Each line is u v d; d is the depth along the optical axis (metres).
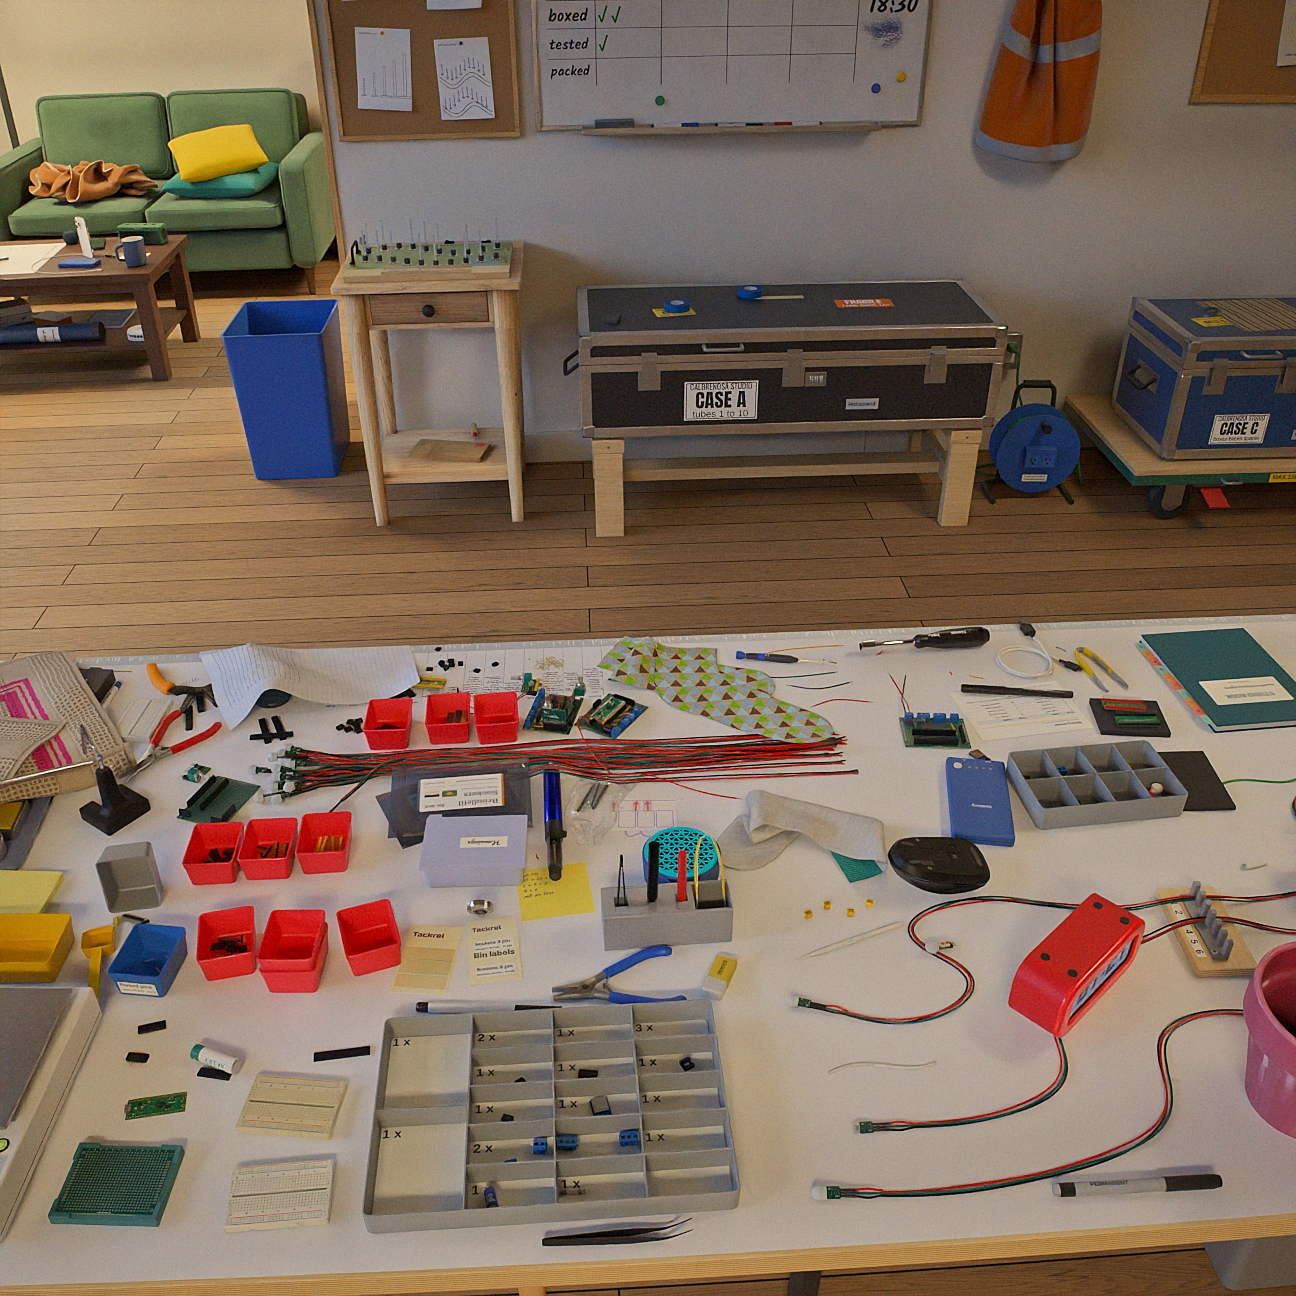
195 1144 1.040
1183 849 1.340
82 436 4.244
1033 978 1.108
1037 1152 1.027
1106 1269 1.708
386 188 3.531
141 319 4.548
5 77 5.725
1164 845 1.345
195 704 1.586
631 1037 1.132
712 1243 0.963
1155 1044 1.119
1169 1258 1.720
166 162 5.704
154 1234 0.970
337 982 1.192
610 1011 1.136
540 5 3.284
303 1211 0.977
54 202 5.349
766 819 1.352
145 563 3.467
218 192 5.318
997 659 1.653
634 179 3.557
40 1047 1.054
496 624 3.175
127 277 4.442
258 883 1.308
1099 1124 1.049
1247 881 1.296
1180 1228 0.967
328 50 3.310
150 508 3.762
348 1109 1.069
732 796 1.424
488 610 3.234
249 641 3.116
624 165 3.534
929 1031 1.136
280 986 1.173
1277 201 3.684
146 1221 0.971
